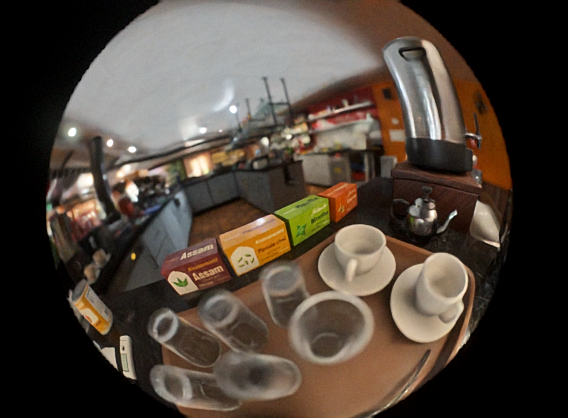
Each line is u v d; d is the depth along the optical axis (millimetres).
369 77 1530
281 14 397
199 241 2229
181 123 2283
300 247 322
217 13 258
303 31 636
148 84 686
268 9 326
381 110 1972
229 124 3759
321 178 3483
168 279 198
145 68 445
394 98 1601
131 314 126
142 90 704
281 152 1906
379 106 1963
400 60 146
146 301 179
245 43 743
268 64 1231
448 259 84
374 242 205
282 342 126
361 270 170
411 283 129
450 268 78
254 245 271
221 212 3435
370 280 172
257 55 996
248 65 1168
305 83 1961
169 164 5976
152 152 3030
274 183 2010
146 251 695
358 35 558
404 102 235
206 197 3557
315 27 562
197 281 227
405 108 244
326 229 365
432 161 214
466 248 101
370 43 631
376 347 79
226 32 517
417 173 246
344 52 945
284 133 4734
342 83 1945
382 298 143
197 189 3389
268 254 292
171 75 787
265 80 1587
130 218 953
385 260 191
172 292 221
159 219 1165
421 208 190
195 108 1906
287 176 2080
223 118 3055
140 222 809
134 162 2593
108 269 241
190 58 685
